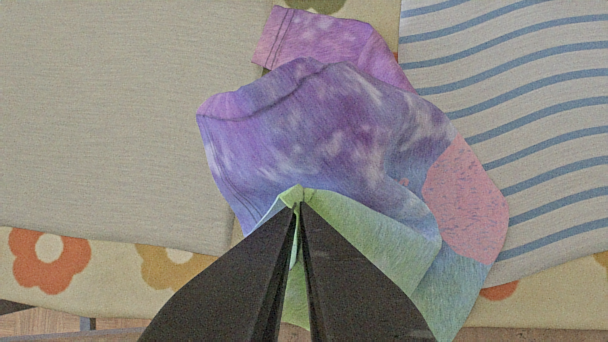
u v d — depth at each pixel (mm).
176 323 75
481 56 261
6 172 291
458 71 261
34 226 282
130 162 280
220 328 74
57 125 291
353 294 84
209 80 282
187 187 272
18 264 279
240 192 232
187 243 266
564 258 237
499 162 250
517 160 249
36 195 285
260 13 285
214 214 267
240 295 84
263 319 85
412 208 210
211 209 268
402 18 271
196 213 269
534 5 262
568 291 235
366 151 176
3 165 292
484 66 260
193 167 274
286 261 120
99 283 270
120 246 272
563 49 255
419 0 271
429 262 205
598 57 252
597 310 232
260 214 243
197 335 72
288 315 233
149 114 284
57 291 273
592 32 255
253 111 165
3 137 295
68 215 280
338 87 169
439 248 210
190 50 287
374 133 178
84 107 291
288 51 276
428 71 263
